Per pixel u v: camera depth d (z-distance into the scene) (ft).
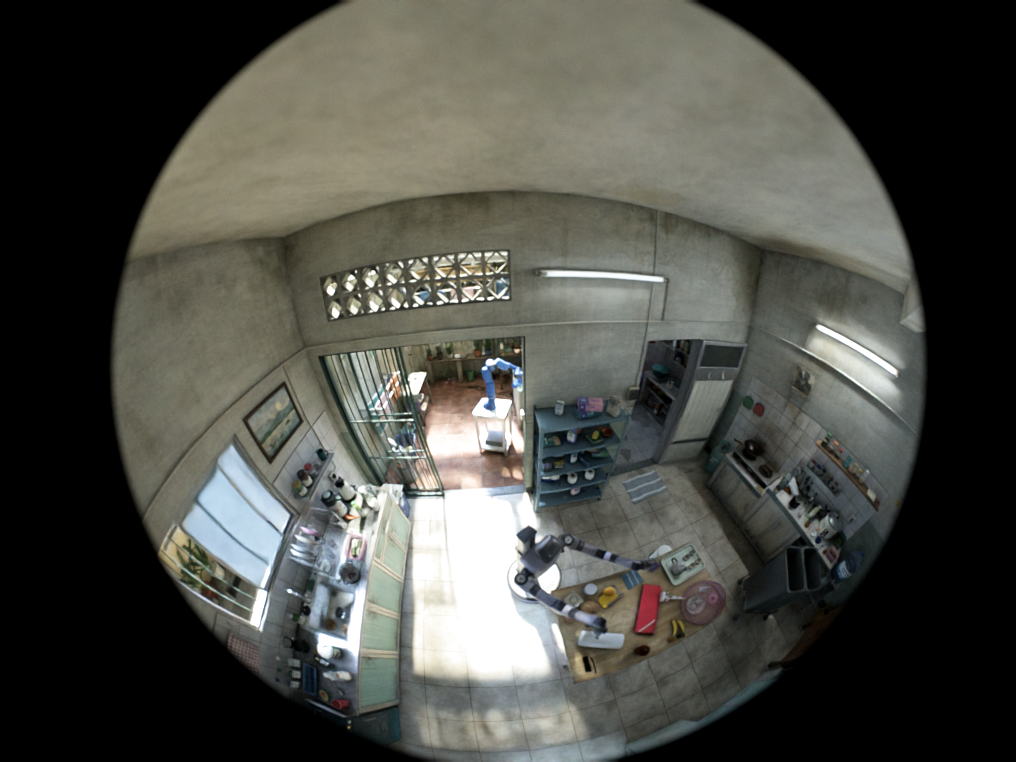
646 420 13.402
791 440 5.202
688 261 5.944
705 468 9.190
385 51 0.418
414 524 7.787
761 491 5.320
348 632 2.174
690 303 6.608
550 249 5.454
